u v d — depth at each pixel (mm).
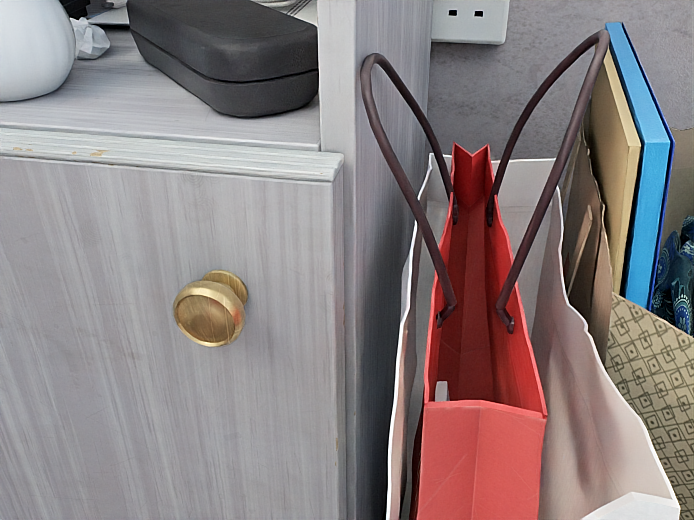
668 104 616
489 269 426
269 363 340
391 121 403
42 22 339
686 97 610
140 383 367
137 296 335
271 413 358
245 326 330
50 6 345
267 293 317
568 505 362
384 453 572
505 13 582
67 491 434
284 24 333
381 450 545
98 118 333
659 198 340
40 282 344
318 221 291
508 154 366
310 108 343
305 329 324
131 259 324
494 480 266
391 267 481
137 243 318
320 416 352
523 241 282
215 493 403
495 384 435
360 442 415
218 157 295
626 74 422
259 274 312
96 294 340
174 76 368
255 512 405
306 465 373
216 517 415
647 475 248
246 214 297
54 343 365
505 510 270
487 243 437
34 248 333
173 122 327
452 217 391
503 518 273
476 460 269
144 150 301
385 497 624
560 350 415
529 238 279
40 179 310
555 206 465
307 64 324
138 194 303
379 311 440
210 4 376
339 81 285
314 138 308
